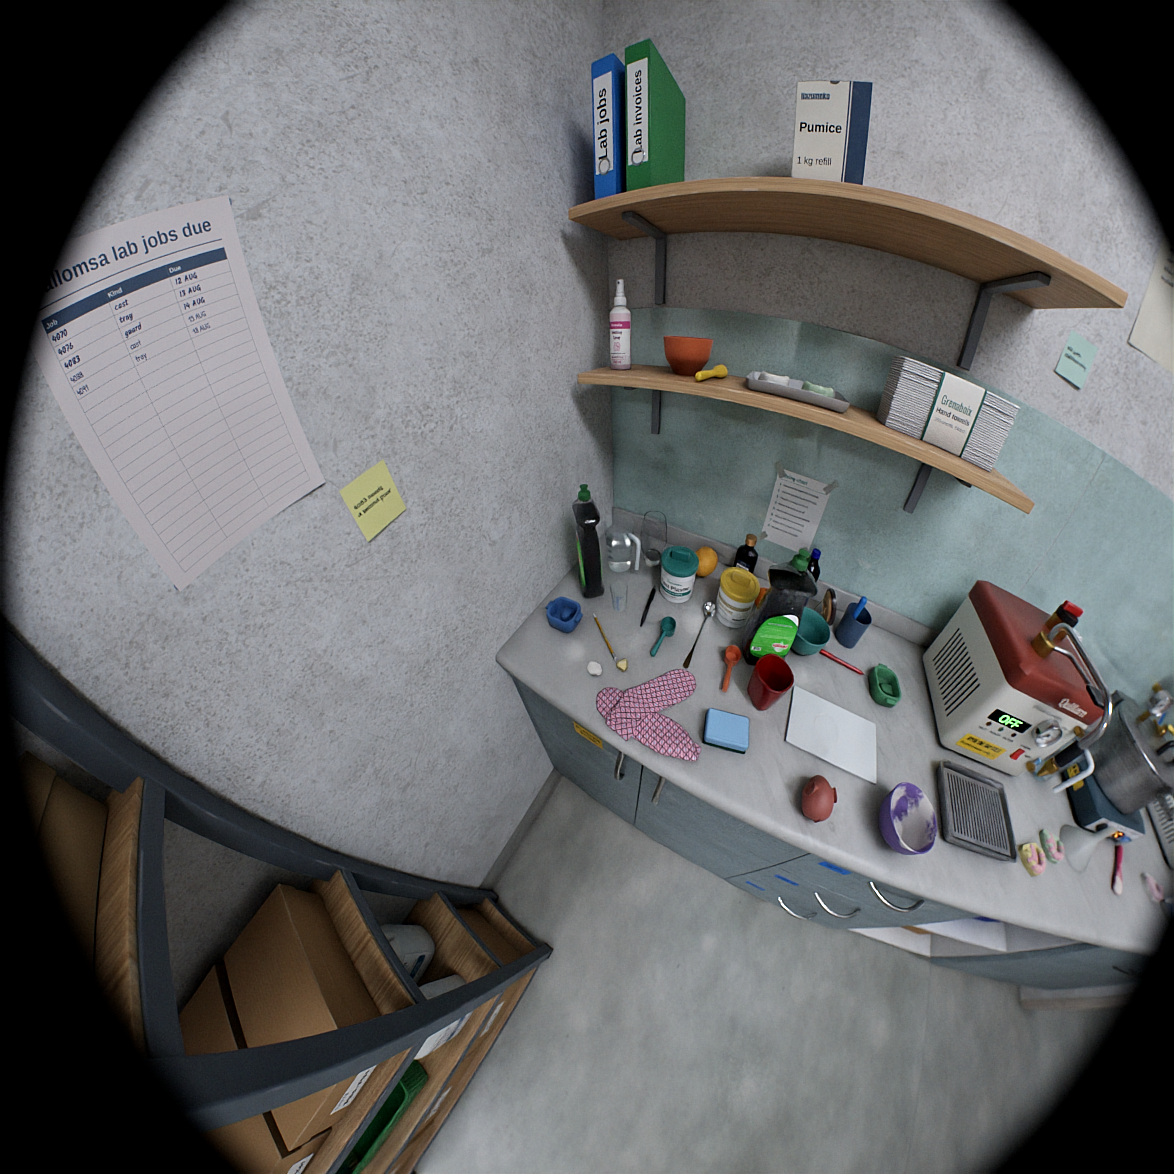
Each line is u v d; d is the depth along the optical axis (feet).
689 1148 1.103
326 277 0.645
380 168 0.603
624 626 2.414
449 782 2.036
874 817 1.264
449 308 1.142
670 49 0.880
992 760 1.167
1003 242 0.437
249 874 0.677
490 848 2.830
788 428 2.012
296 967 0.536
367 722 1.316
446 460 1.434
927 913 1.107
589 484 2.816
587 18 0.772
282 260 0.493
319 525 0.930
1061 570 1.031
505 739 2.641
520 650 2.258
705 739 1.694
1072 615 0.837
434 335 1.133
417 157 0.686
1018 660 0.927
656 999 2.240
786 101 0.849
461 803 2.221
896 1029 1.409
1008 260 0.496
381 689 1.375
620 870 3.296
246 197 0.307
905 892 1.113
